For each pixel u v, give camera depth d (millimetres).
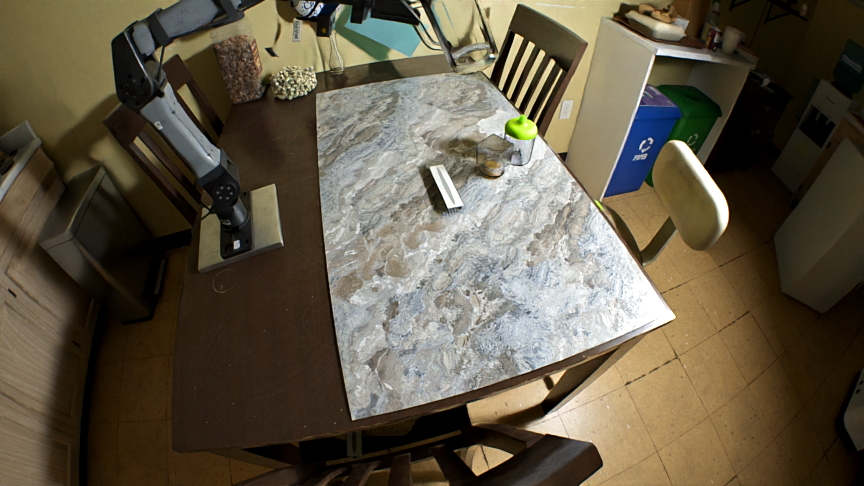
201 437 421
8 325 607
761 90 1499
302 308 586
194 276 619
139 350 1219
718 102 1600
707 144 1776
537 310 587
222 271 630
